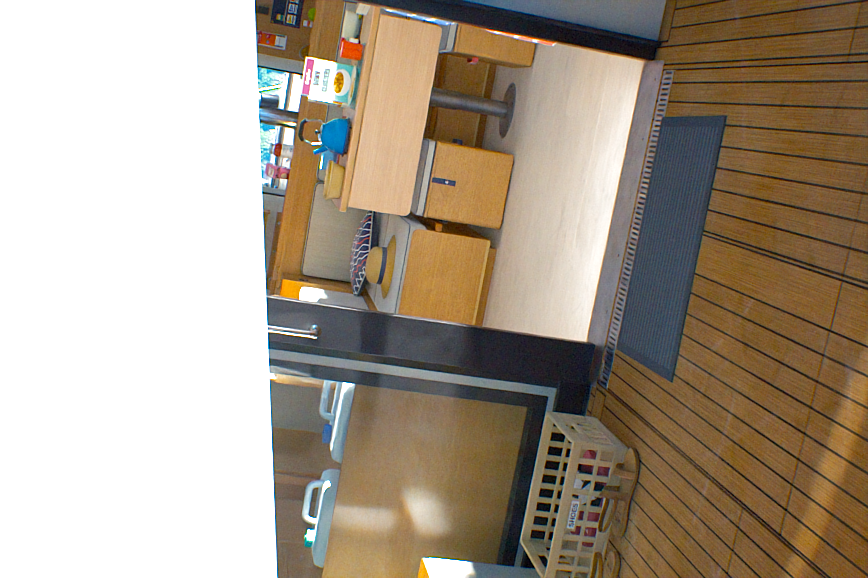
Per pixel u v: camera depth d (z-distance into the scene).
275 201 7.754
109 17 0.055
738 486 2.434
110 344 0.054
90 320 0.053
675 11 3.241
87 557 0.052
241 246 0.064
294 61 7.603
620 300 3.330
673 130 3.105
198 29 0.061
